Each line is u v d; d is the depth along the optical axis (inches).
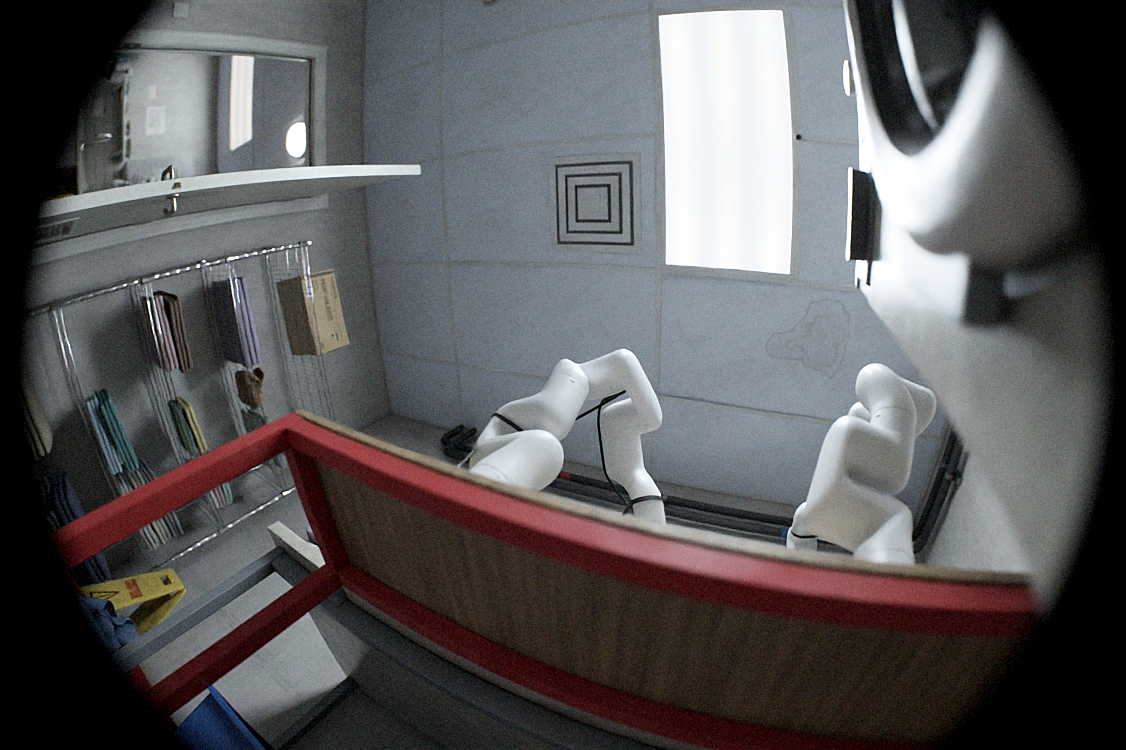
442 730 35.00
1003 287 5.59
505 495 16.97
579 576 16.64
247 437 20.40
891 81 10.64
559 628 18.40
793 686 13.72
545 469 28.87
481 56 80.73
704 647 15.03
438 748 37.68
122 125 96.28
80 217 31.96
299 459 22.89
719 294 76.37
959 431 7.60
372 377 117.78
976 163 4.20
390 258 108.32
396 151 97.80
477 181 90.47
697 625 14.83
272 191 63.73
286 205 85.60
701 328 79.70
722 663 14.91
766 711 14.73
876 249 19.00
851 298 65.57
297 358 95.36
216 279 73.84
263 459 20.61
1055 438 3.86
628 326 85.43
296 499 83.64
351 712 40.58
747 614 13.69
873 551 17.35
